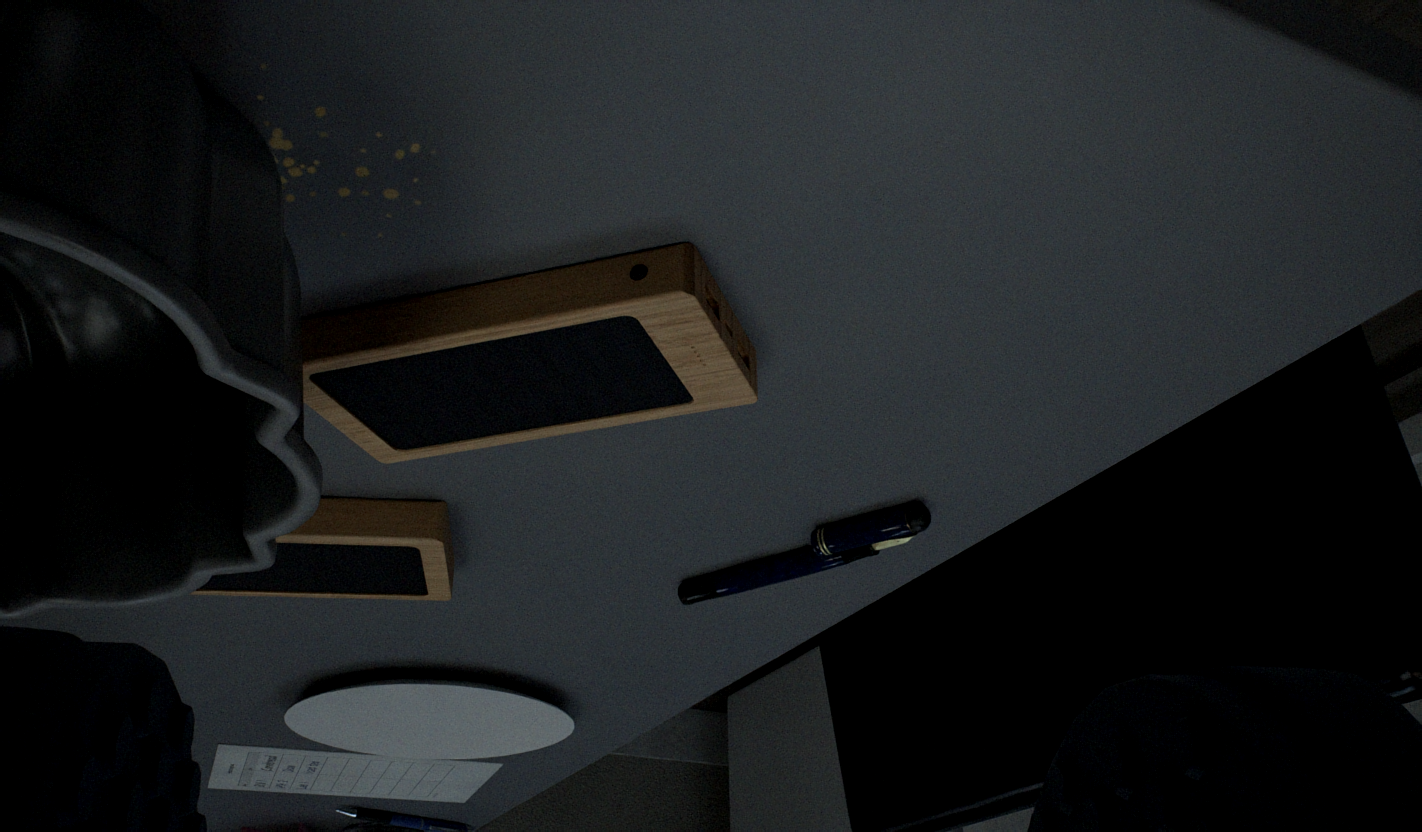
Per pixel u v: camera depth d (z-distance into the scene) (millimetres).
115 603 401
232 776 1001
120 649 59
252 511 356
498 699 834
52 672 54
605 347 427
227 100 348
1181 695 65
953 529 614
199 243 278
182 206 272
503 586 666
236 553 375
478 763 983
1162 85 351
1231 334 465
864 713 843
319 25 325
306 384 442
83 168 249
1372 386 606
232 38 328
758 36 332
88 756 51
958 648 775
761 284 431
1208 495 638
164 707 65
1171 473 658
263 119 355
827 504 586
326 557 578
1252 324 460
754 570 636
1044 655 718
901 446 537
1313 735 59
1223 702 63
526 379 444
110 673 56
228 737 907
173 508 399
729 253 415
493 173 377
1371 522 573
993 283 433
